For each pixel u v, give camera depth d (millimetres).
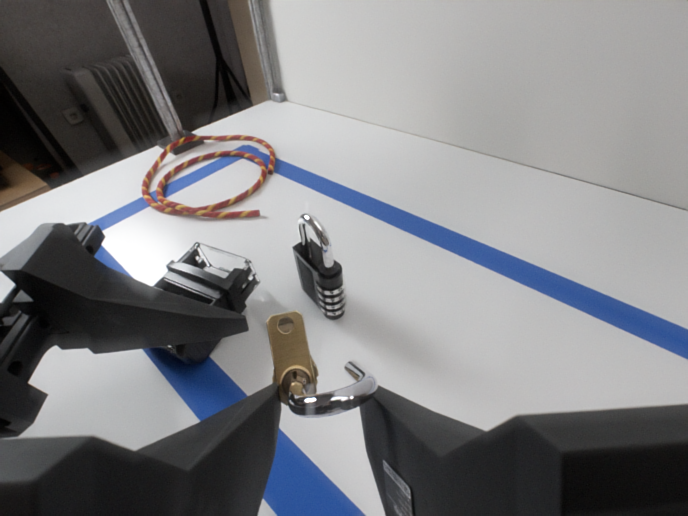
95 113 1519
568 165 397
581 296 269
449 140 482
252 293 290
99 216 392
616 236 321
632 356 229
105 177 465
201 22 1933
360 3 443
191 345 219
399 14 419
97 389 231
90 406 222
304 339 98
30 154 1489
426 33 411
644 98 315
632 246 309
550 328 249
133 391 228
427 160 453
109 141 1672
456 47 399
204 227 365
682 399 205
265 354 245
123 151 1668
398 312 267
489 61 384
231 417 66
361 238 338
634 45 297
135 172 471
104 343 132
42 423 215
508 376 223
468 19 372
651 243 311
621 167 362
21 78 1415
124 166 487
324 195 400
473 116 437
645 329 244
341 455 193
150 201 395
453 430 56
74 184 454
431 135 497
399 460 62
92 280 111
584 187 386
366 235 341
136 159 502
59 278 103
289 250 330
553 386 216
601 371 222
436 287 285
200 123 2213
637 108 323
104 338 128
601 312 257
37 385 235
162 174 462
